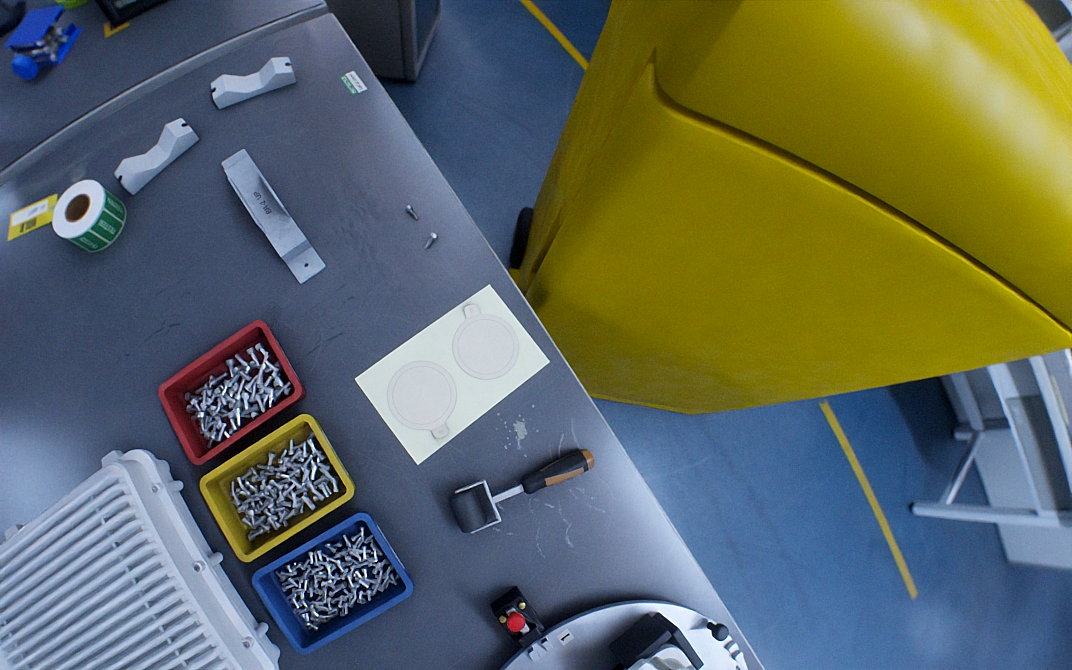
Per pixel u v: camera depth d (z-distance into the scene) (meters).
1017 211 0.225
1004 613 1.712
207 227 0.466
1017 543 1.692
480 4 1.727
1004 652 1.660
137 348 0.417
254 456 0.417
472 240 0.540
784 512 1.489
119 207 0.427
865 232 0.312
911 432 1.747
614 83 0.421
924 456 1.741
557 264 0.507
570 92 1.699
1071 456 0.857
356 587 0.414
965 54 0.157
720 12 0.176
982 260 0.294
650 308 0.575
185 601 0.308
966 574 1.677
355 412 0.464
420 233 0.527
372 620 0.417
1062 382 0.894
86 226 0.382
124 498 0.307
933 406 1.829
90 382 0.393
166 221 0.454
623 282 0.509
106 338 0.408
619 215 0.372
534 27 1.756
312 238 0.495
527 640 0.411
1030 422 0.995
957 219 0.259
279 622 0.366
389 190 0.530
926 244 0.301
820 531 1.509
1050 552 1.494
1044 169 0.190
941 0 0.147
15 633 0.243
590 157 0.399
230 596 0.354
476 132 1.551
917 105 0.185
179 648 0.294
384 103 0.558
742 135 0.260
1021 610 1.762
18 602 0.245
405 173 0.540
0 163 0.399
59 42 0.440
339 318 0.482
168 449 0.404
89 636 0.262
